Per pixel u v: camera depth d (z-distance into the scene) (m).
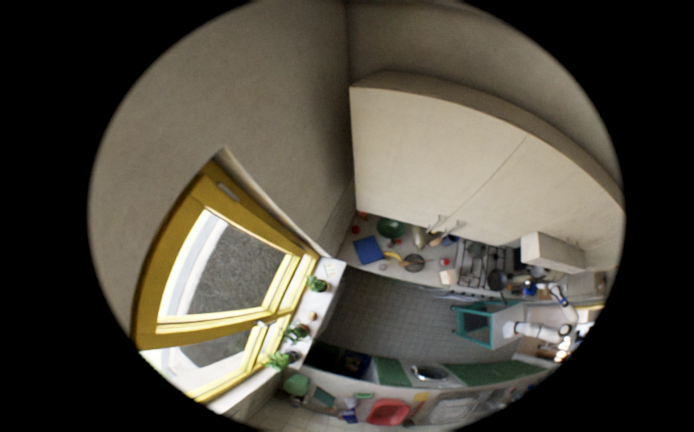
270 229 0.529
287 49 0.193
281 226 0.636
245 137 0.247
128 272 0.083
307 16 0.146
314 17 0.160
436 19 0.174
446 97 0.274
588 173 0.181
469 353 1.372
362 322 1.769
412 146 0.422
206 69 0.102
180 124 0.122
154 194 0.123
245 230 0.420
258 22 0.092
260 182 0.337
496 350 1.298
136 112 0.054
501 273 1.128
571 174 0.225
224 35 0.075
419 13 0.169
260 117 0.255
